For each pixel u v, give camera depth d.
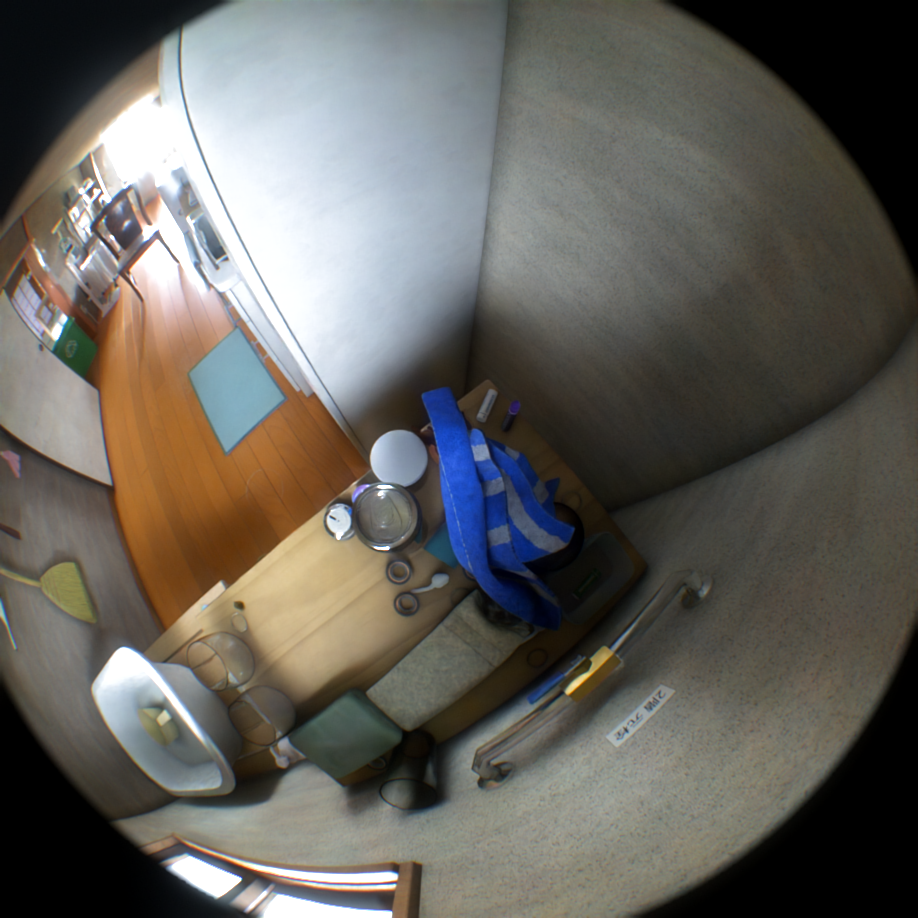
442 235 0.587
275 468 1.447
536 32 0.137
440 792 0.269
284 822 0.247
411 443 0.433
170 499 1.391
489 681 0.429
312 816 0.271
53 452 0.821
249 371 1.569
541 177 0.431
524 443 0.524
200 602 0.675
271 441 1.480
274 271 0.412
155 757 0.377
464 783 0.270
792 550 0.193
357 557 0.477
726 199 0.211
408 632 0.449
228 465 1.446
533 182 0.453
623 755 0.174
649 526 0.640
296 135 0.242
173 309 1.727
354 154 0.322
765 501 0.304
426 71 0.228
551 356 0.792
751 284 0.268
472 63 0.231
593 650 0.404
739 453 0.455
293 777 0.492
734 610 0.224
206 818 0.194
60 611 0.468
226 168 0.220
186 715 0.389
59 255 0.802
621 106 0.210
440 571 0.474
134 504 1.371
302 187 0.323
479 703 0.419
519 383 1.009
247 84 0.121
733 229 0.237
